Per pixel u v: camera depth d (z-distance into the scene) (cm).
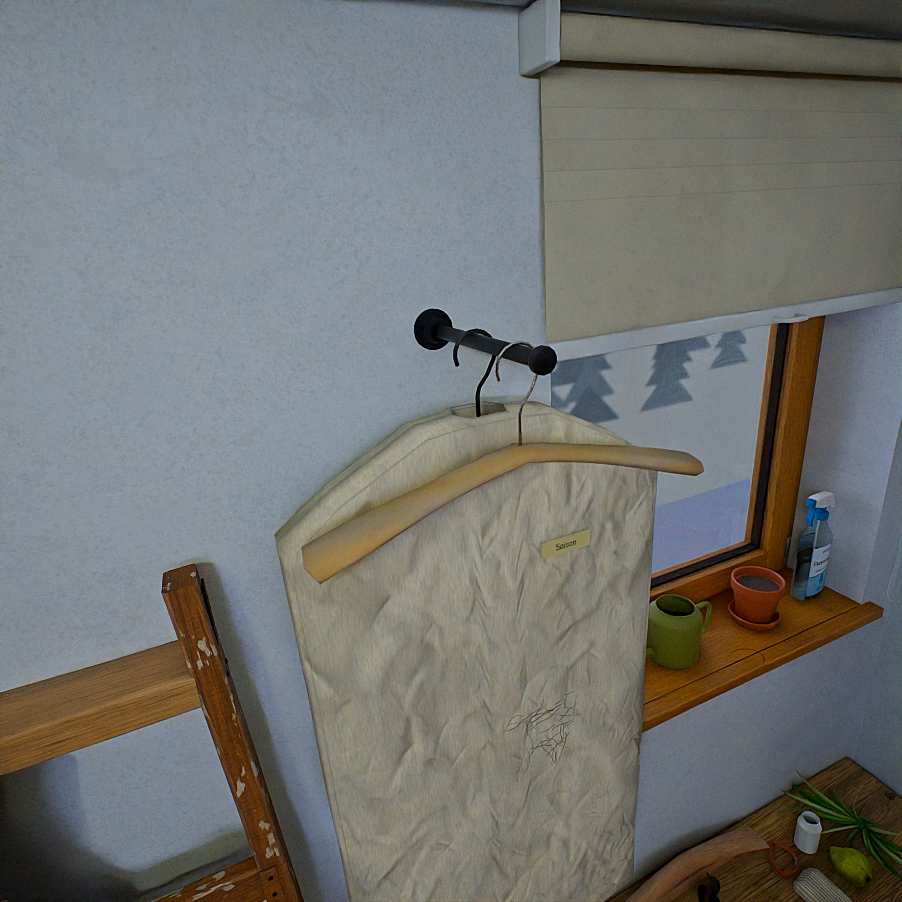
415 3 60.0
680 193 78.5
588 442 67.7
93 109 51.9
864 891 124.8
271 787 81.6
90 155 52.8
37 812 68.7
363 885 74.0
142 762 72.4
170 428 62.3
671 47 67.4
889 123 91.3
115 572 64.4
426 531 62.0
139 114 53.3
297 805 84.5
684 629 116.3
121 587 65.1
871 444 126.1
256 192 59.1
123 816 73.5
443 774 73.9
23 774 66.7
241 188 58.5
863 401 125.8
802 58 75.7
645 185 75.9
